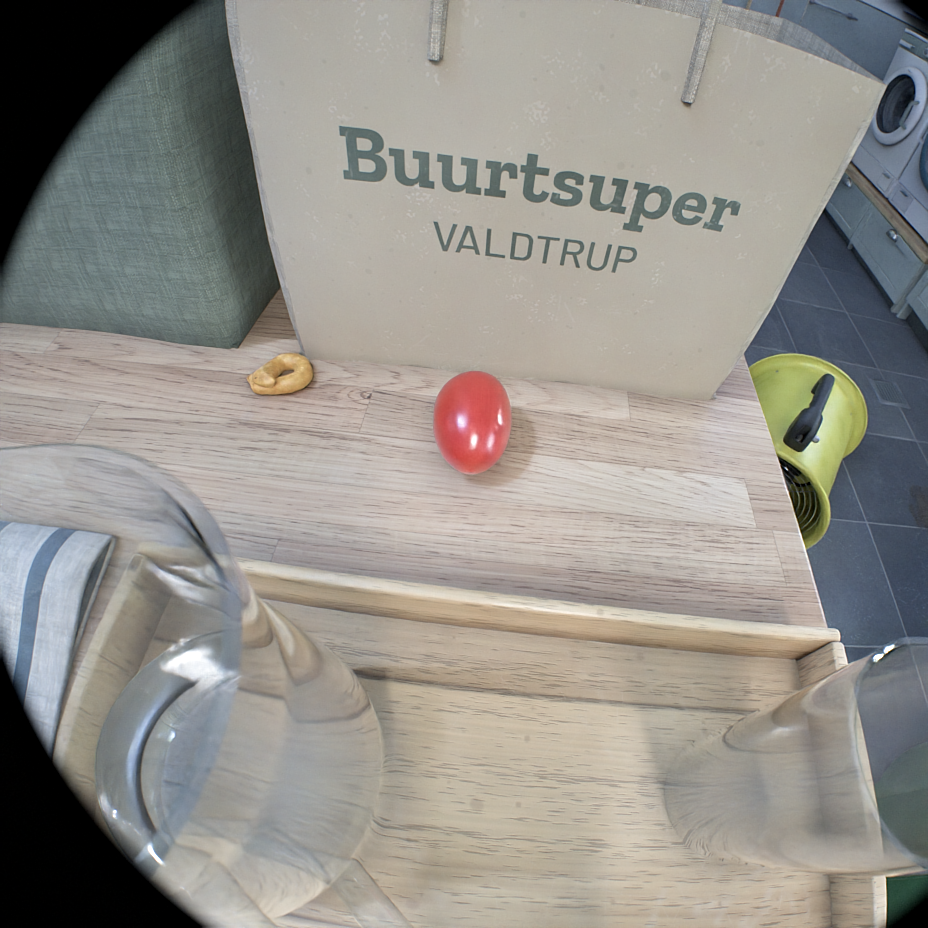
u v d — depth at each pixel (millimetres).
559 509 320
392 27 205
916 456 1746
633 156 256
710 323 343
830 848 214
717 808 224
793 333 2089
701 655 270
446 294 323
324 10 196
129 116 224
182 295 318
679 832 215
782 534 336
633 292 324
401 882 188
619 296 326
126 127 228
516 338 354
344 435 329
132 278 308
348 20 201
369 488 308
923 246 2214
